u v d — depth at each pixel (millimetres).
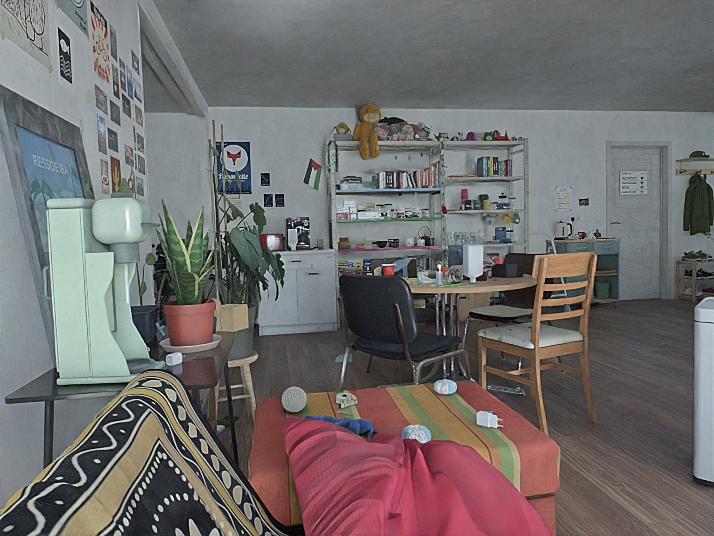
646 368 3521
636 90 5427
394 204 5965
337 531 717
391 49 3975
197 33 3545
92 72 1941
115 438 680
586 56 4281
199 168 5299
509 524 880
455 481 947
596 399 2928
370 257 5951
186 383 1108
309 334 5065
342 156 5832
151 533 612
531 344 2447
